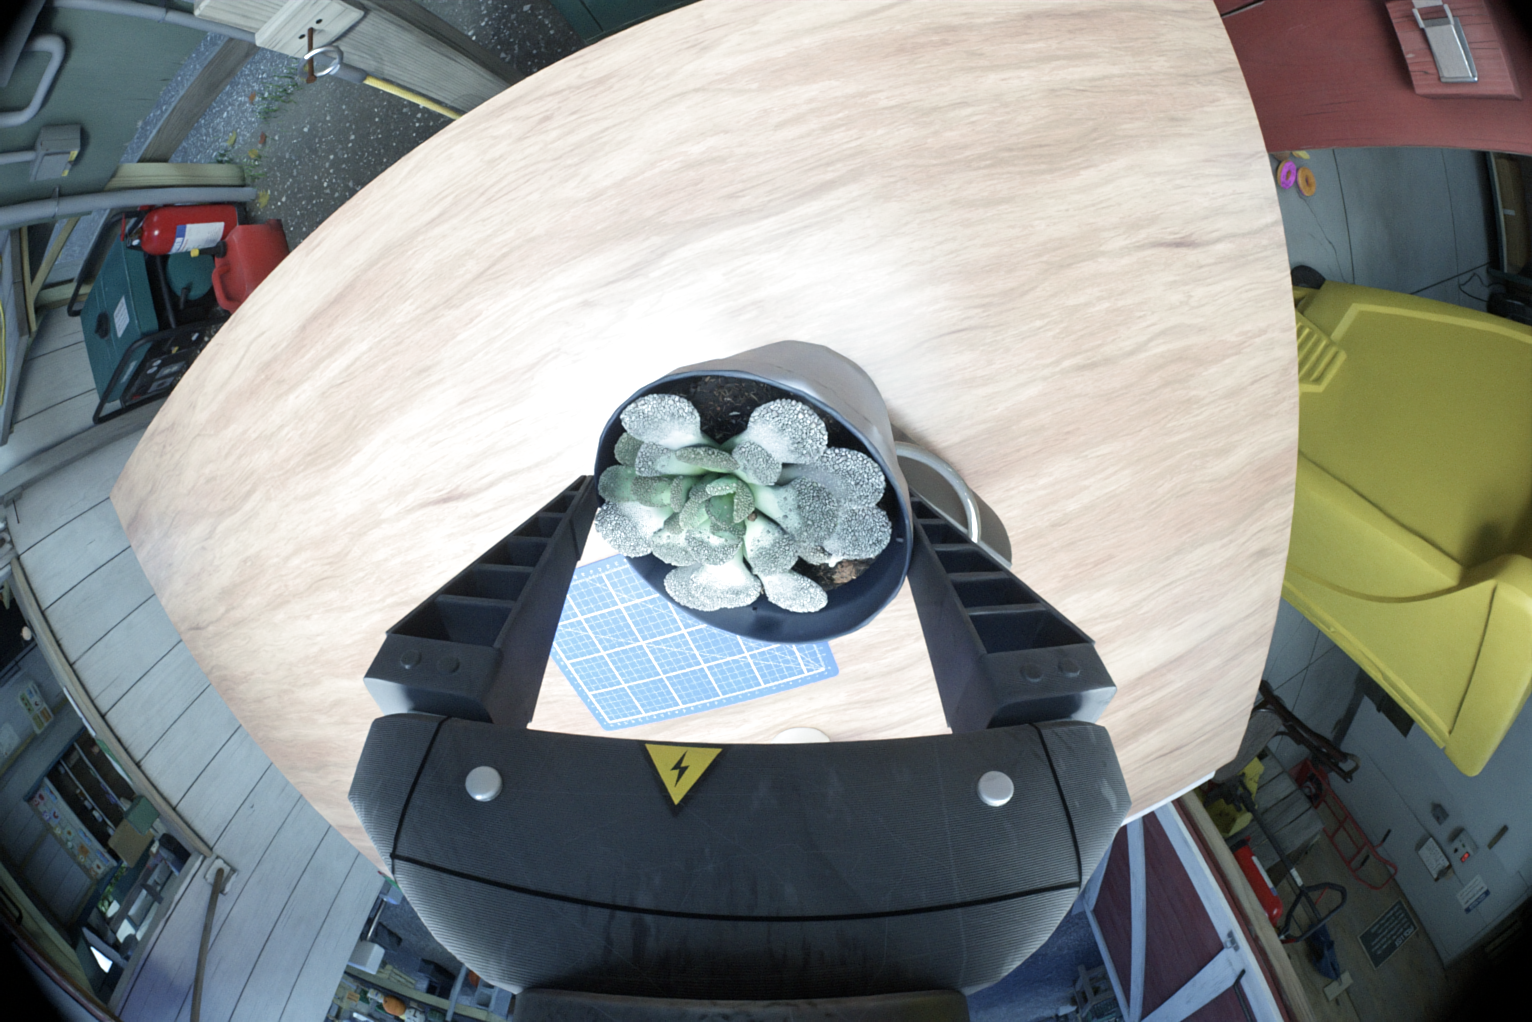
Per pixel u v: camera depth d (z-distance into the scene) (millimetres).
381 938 2944
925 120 381
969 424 480
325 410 468
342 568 542
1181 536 526
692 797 66
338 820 795
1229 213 388
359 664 601
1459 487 420
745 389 139
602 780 67
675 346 455
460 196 398
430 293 430
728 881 56
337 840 1460
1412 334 630
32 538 537
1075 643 100
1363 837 1414
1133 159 379
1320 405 853
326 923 1165
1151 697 623
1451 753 370
